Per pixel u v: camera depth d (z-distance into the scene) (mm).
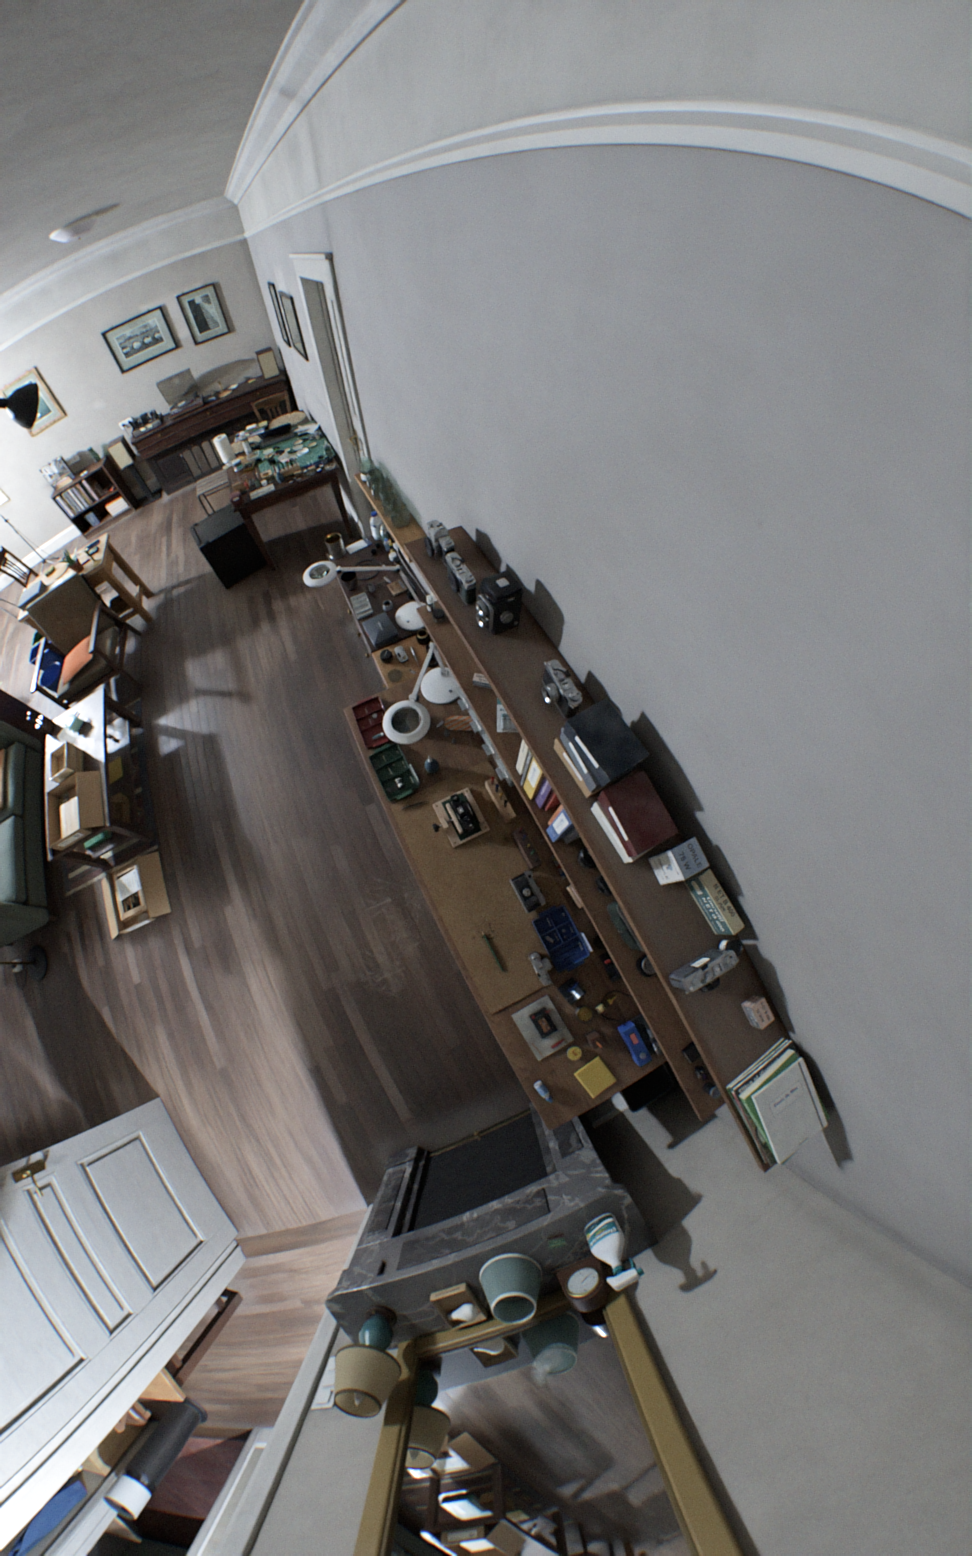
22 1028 1692
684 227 205
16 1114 1426
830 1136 570
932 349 126
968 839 260
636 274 285
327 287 1338
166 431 3133
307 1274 1298
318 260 960
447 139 263
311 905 2164
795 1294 394
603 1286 632
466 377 709
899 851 346
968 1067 265
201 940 2055
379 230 588
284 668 2754
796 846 515
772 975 664
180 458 3518
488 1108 1766
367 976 2028
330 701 2648
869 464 226
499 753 1215
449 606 1045
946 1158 280
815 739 422
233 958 2029
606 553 648
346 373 1827
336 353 1760
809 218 123
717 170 137
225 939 2067
